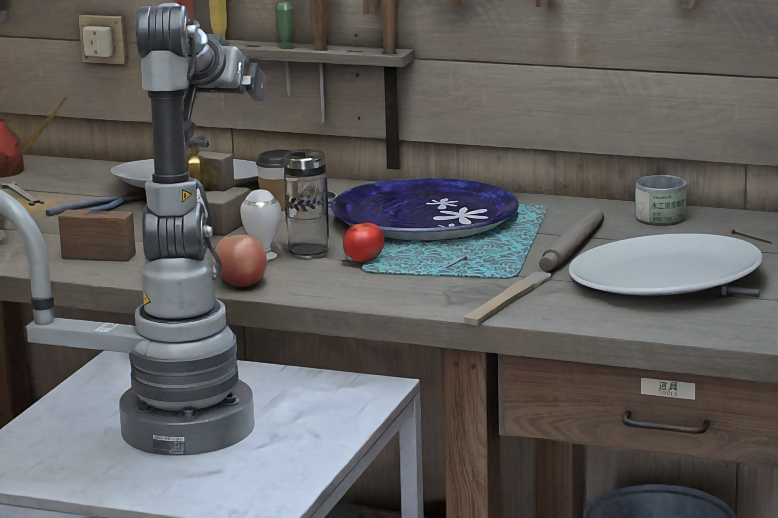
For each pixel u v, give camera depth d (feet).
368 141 10.962
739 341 8.495
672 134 10.258
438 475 11.493
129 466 8.148
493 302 8.950
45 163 11.564
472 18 10.448
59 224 9.787
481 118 10.609
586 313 8.882
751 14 9.914
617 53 10.226
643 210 10.094
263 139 11.191
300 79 10.917
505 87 10.504
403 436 8.996
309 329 9.113
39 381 12.298
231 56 8.865
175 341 8.175
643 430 8.817
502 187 10.764
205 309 8.232
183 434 8.204
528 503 11.339
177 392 8.206
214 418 8.230
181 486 7.948
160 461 8.187
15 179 11.256
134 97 11.328
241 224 10.264
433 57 10.597
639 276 9.216
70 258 9.837
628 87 10.262
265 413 8.640
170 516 7.702
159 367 8.183
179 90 8.006
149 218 8.111
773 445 8.618
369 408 8.660
